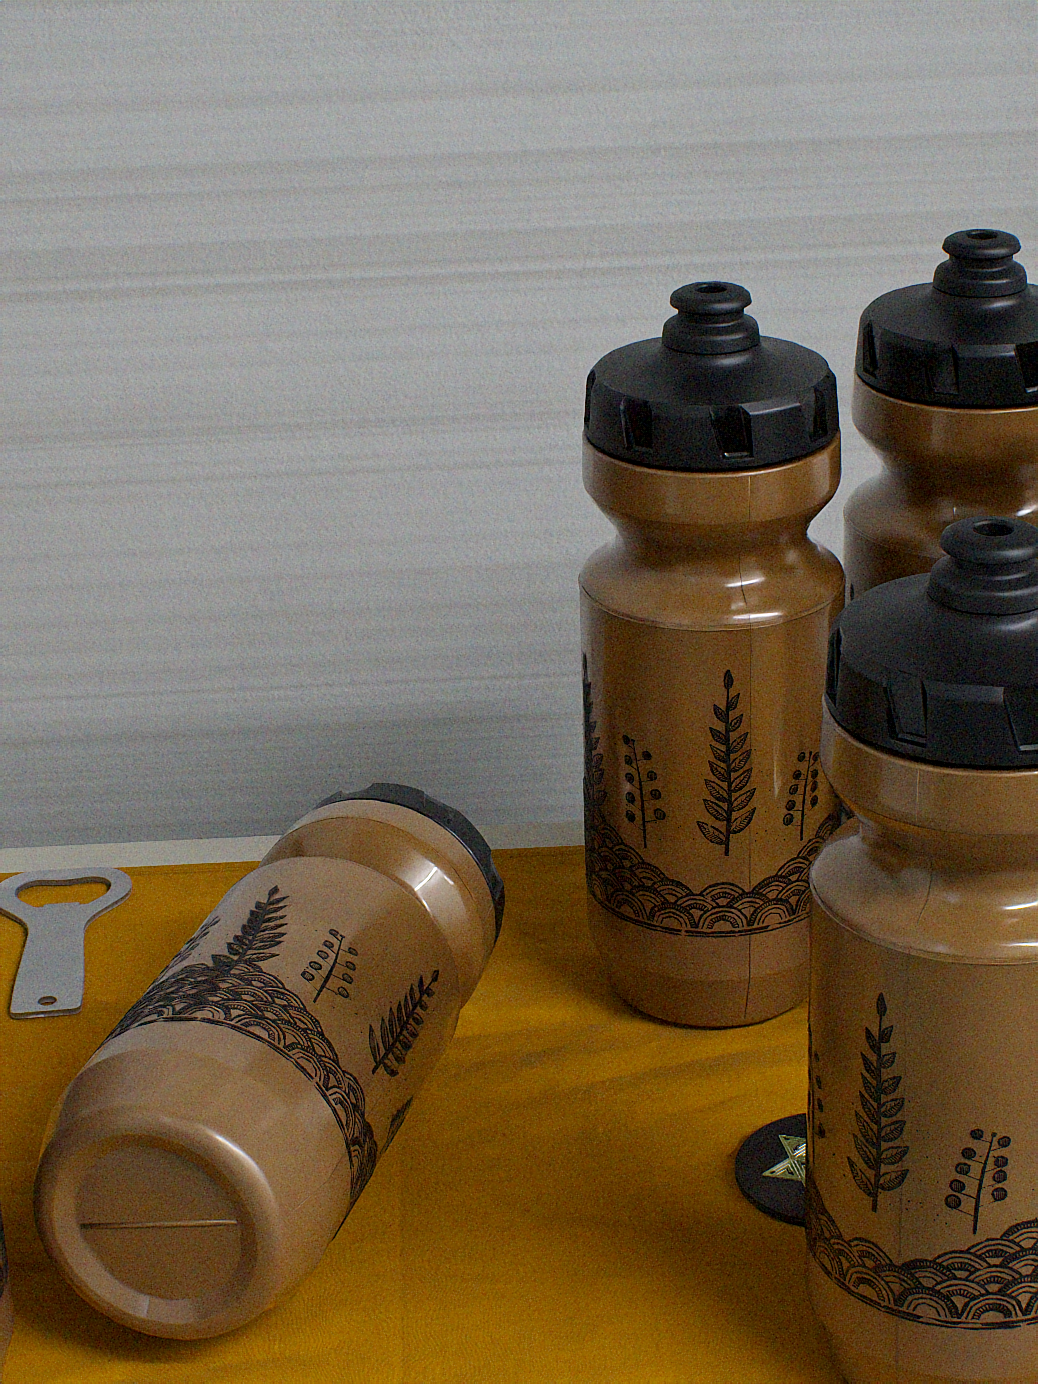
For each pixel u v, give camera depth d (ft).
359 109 2.922
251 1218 2.116
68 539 3.109
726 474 2.397
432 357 3.038
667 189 2.971
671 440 2.394
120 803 3.249
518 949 2.799
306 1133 2.153
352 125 2.929
